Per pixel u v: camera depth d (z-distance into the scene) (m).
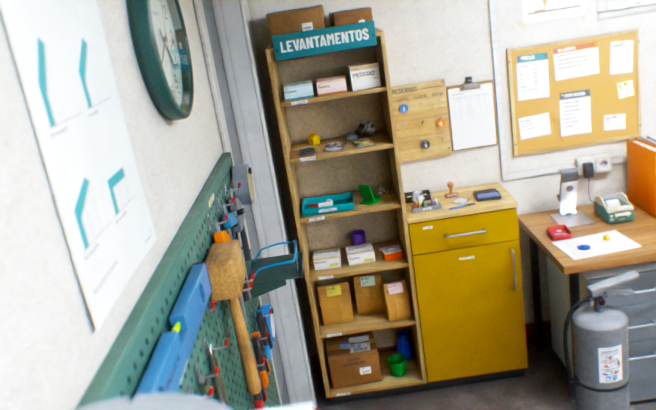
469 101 3.201
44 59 0.720
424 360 3.271
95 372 0.738
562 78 3.175
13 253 0.599
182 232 1.169
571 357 3.183
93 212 0.793
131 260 0.901
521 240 3.436
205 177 1.501
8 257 0.589
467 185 3.341
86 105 0.822
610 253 2.777
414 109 3.198
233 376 1.371
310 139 3.140
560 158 3.311
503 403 3.136
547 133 3.256
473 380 3.329
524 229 3.244
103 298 0.780
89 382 0.719
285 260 1.811
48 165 0.690
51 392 0.630
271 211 2.959
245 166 1.707
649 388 2.955
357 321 3.274
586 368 2.589
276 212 2.961
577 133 3.260
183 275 1.093
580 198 3.376
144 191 1.023
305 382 3.218
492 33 3.109
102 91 0.890
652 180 3.027
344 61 3.135
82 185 0.772
